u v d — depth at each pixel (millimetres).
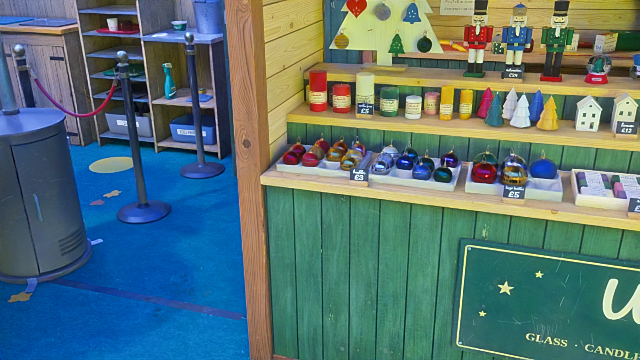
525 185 1768
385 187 1831
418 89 2196
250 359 2282
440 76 2205
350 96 2189
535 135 1925
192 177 4019
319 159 2007
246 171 1962
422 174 1819
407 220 1852
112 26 4334
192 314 2562
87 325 2502
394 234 1886
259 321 2192
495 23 3742
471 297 1866
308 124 2176
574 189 1742
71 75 4468
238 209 3557
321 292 2067
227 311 2578
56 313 2588
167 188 3875
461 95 2071
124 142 4779
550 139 1915
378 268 1953
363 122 2103
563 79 2125
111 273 2891
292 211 1980
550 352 1848
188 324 2496
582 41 3621
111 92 3270
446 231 1823
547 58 2092
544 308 1799
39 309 2618
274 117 2088
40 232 2758
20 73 3409
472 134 1991
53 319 2547
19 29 4418
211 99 4386
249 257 2094
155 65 4369
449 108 2066
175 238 3220
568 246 1715
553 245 1728
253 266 2104
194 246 3133
